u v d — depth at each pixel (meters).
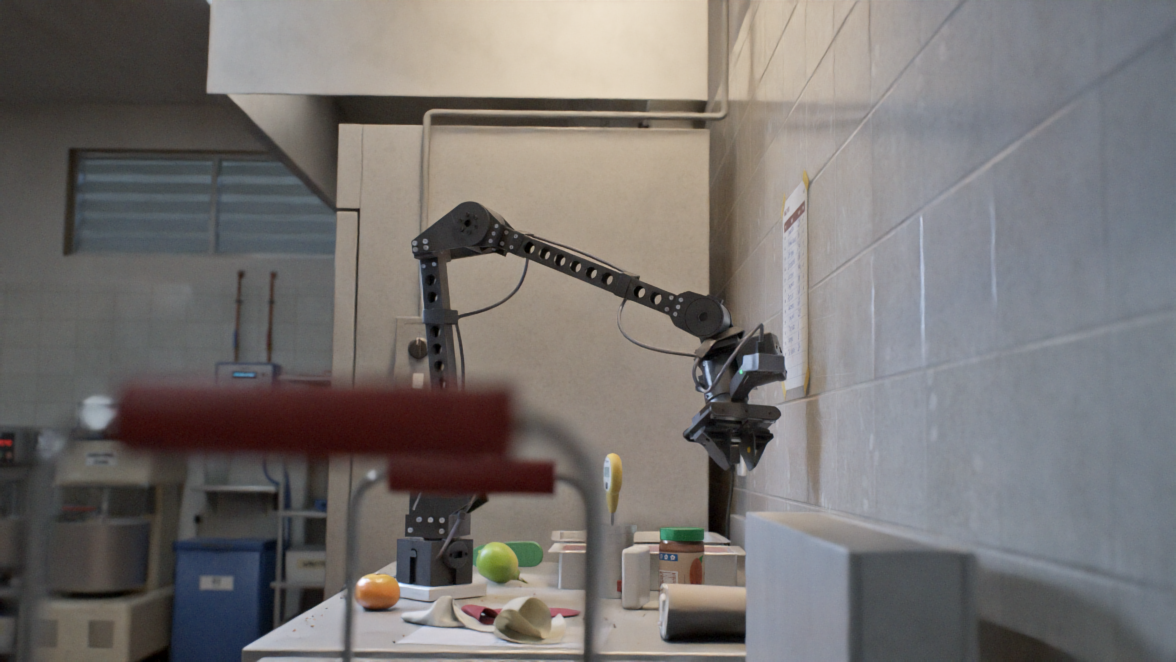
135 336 6.663
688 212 2.569
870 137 1.366
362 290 2.549
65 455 0.305
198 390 0.301
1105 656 0.735
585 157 2.579
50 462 0.304
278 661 1.276
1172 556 0.653
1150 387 0.680
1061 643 0.802
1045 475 0.834
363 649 1.364
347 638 0.708
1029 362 0.867
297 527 6.571
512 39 3.261
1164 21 0.669
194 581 6.028
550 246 1.839
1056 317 0.818
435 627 1.530
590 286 2.553
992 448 0.943
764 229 2.177
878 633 0.788
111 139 6.767
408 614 1.568
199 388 0.302
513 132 2.583
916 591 0.791
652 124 3.360
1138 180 0.699
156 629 6.038
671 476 2.516
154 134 6.772
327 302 6.689
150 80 6.341
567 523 2.506
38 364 6.645
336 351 2.540
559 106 4.617
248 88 3.243
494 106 4.905
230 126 6.779
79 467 5.969
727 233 2.754
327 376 6.650
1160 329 0.670
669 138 2.584
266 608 6.139
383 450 0.300
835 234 1.552
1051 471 0.823
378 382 0.306
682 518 2.508
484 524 2.504
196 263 6.704
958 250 1.036
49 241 6.710
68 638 5.665
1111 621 0.727
